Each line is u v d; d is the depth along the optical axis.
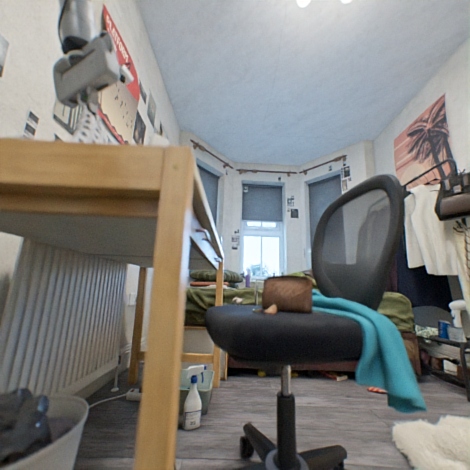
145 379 0.301
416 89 2.229
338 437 0.933
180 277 0.329
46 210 0.388
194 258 0.925
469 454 0.815
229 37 1.821
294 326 0.405
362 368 0.425
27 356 0.707
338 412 1.126
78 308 0.922
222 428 0.957
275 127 2.807
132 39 1.574
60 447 0.421
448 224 1.655
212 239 0.940
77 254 0.906
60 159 0.358
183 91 2.337
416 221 1.778
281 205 3.619
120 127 1.426
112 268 1.178
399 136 2.472
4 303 0.759
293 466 0.550
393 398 0.456
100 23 1.223
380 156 2.794
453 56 1.911
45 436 0.462
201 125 2.820
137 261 1.125
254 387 1.378
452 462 0.776
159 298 0.321
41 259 0.747
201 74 2.143
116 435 0.892
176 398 0.322
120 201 0.394
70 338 0.890
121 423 0.968
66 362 0.874
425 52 1.900
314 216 3.426
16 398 0.449
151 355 0.307
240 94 2.349
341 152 3.150
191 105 2.514
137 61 1.656
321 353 0.402
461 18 1.676
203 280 2.172
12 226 0.507
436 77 2.057
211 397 1.228
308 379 1.538
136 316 1.414
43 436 0.437
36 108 0.854
